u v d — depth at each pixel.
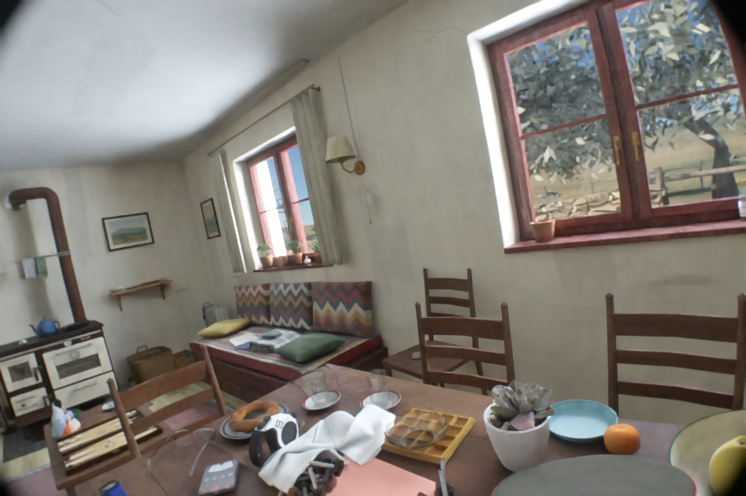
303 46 2.359
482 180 1.971
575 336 1.795
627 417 1.678
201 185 4.319
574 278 1.748
